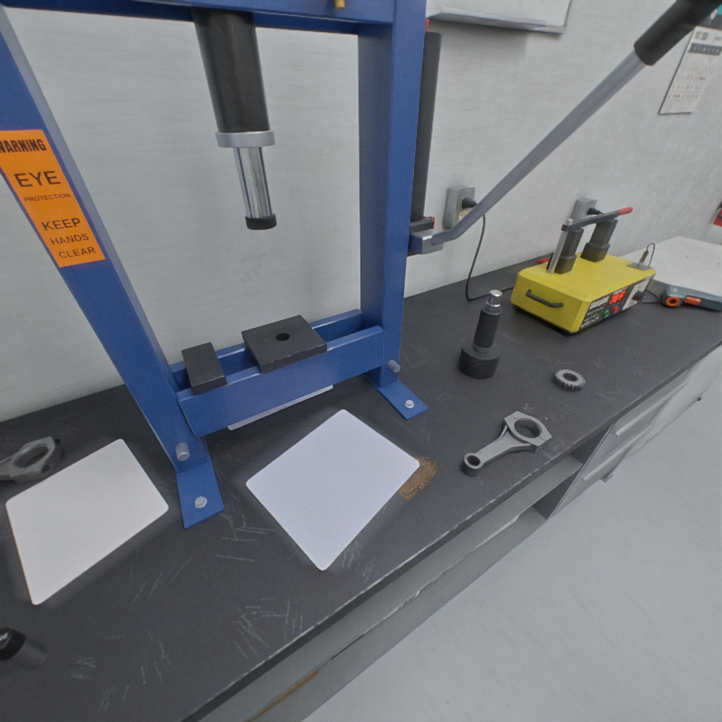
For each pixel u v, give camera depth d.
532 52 0.896
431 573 0.813
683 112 1.409
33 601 0.441
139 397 0.476
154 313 0.750
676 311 1.027
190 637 0.411
